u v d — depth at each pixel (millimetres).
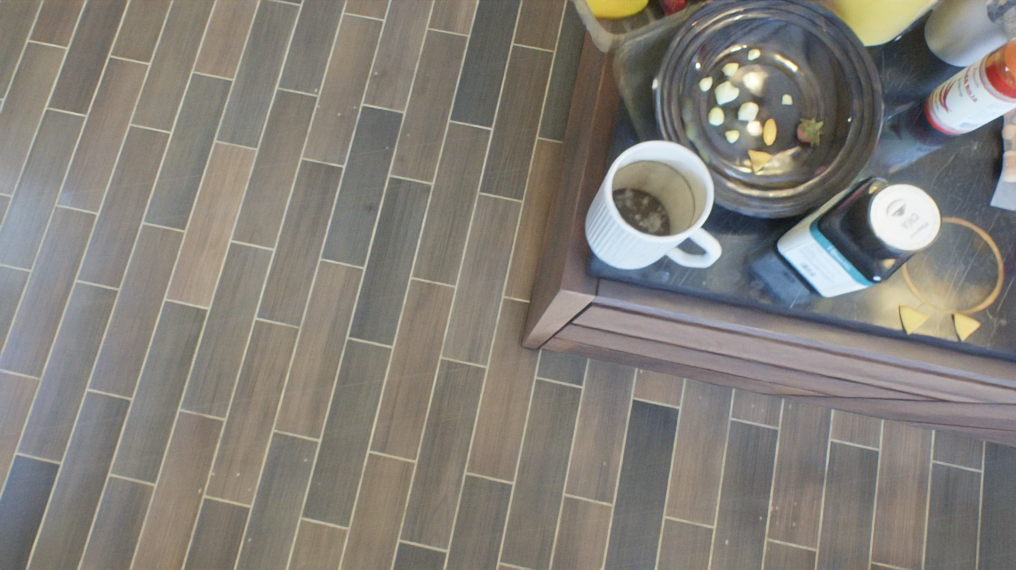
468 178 1522
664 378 1423
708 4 515
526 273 1474
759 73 534
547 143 1536
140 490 1391
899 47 571
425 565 1352
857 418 1400
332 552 1360
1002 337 519
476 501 1377
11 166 1544
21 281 1487
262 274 1482
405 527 1368
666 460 1388
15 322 1468
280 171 1532
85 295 1478
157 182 1530
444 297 1466
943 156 550
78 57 1599
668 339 747
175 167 1537
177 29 1610
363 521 1372
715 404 1410
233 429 1414
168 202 1520
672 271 533
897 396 836
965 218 539
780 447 1390
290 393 1428
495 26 1600
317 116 1558
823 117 534
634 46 575
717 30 521
